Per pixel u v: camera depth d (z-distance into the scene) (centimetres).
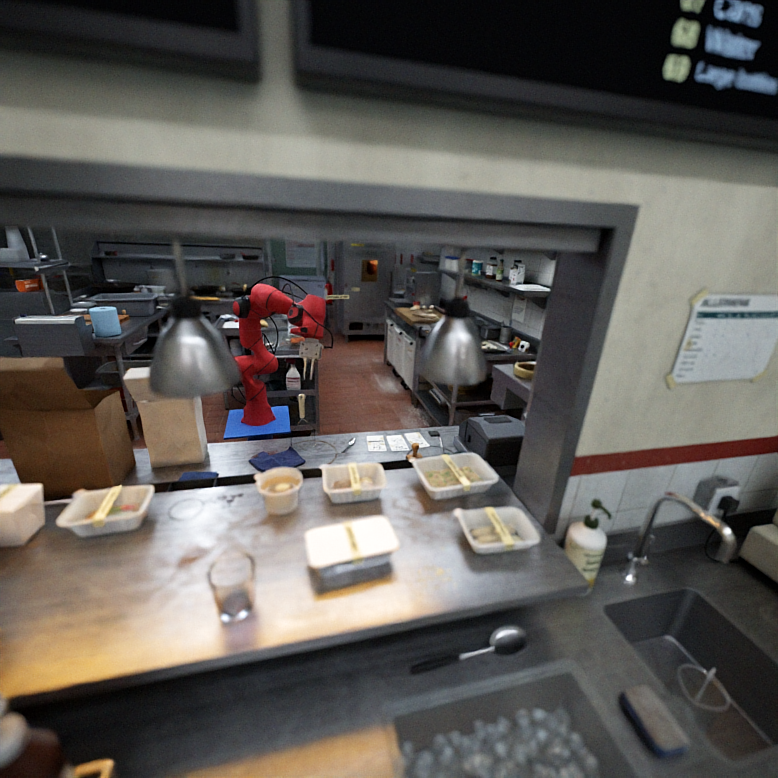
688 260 80.0
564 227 73.6
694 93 60.8
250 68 47.4
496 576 84.3
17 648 65.7
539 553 91.1
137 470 139.4
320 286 799.6
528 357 307.5
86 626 69.7
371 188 60.7
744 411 101.9
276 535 92.6
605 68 56.4
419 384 426.0
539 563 88.2
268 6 50.0
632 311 81.5
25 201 53.5
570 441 90.9
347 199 60.5
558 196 68.5
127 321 339.9
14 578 78.3
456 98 54.1
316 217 62.8
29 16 41.1
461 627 88.8
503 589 81.2
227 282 599.0
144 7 42.8
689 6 55.9
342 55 48.6
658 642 107.1
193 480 124.6
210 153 54.4
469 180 63.9
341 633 71.1
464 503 107.0
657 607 102.6
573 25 53.3
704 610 99.7
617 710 74.4
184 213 58.4
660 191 72.7
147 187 54.0
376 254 604.2
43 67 47.3
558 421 92.2
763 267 85.3
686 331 86.5
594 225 71.9
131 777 62.2
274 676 77.3
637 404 91.8
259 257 596.5
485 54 52.2
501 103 55.3
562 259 88.4
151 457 139.6
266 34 51.0
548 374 95.1
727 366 93.8
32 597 74.6
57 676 62.0
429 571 84.7
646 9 54.7
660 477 103.8
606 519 105.1
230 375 70.4
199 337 66.4
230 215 59.9
